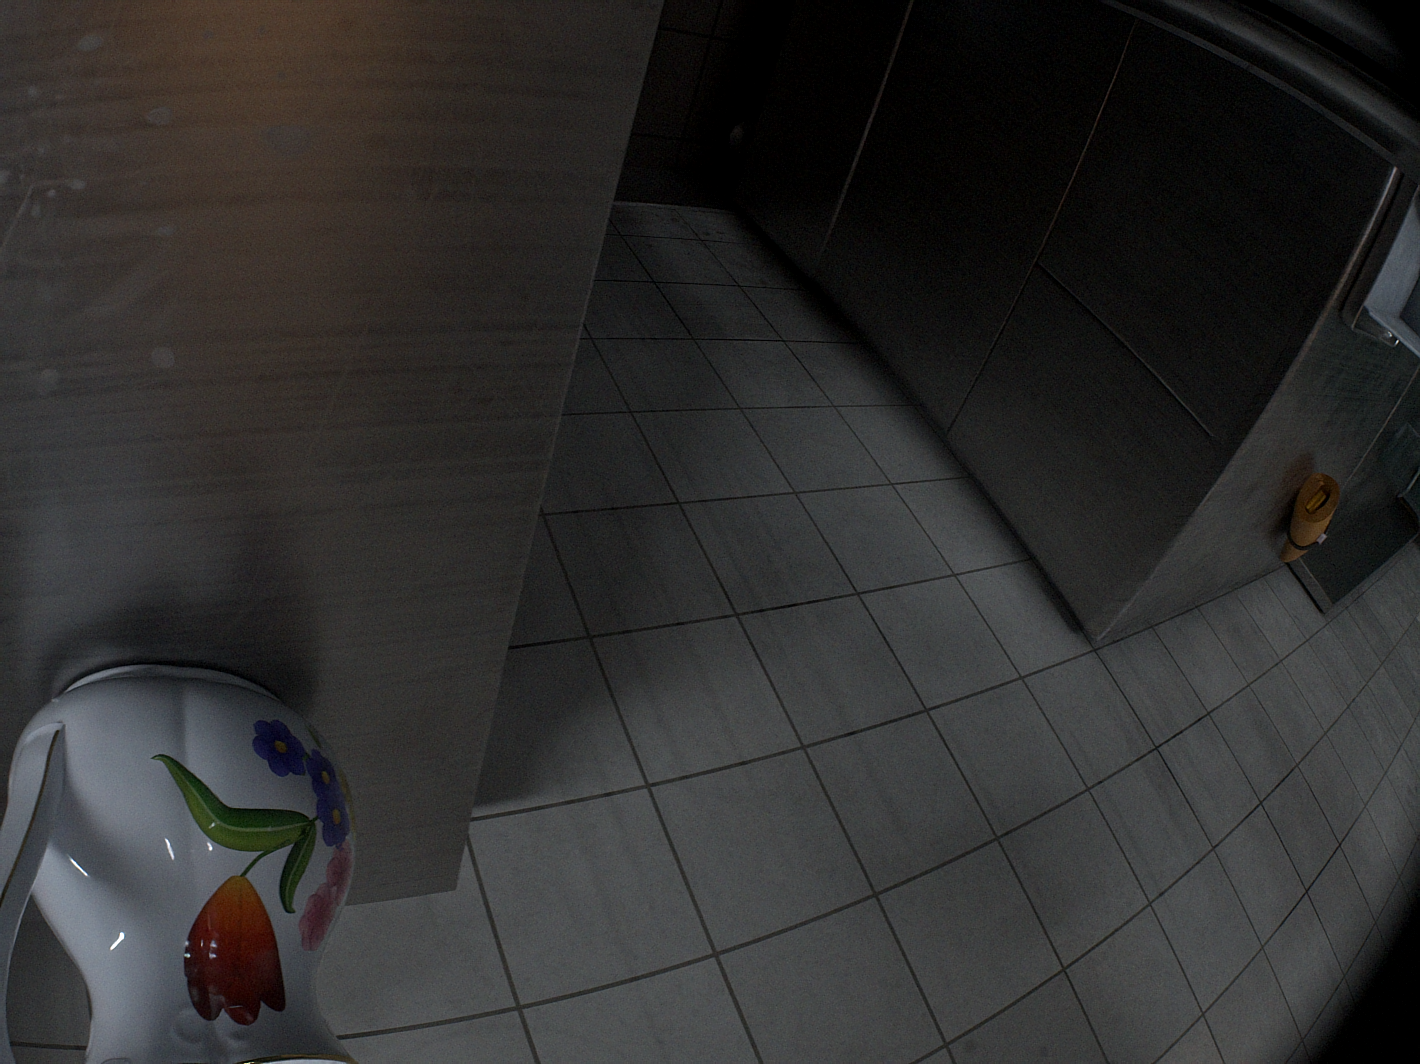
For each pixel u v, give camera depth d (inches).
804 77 33.15
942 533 24.92
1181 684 22.11
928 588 22.92
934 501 26.05
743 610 20.87
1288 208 14.27
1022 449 24.67
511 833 15.28
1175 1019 13.27
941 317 27.67
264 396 4.96
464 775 9.30
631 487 23.34
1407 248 12.86
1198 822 17.99
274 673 6.91
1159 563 19.71
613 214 36.51
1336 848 17.53
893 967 14.30
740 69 38.88
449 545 6.46
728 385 28.16
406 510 6.05
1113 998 13.83
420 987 12.57
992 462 26.00
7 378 4.12
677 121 40.18
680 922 14.53
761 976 13.89
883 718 19.16
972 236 25.69
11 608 5.34
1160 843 17.34
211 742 5.62
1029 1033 13.20
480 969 13.08
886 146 29.07
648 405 26.31
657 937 14.21
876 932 14.89
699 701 18.56
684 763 17.27
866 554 23.41
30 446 4.51
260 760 5.79
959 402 27.27
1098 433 21.64
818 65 32.09
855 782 17.65
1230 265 16.43
